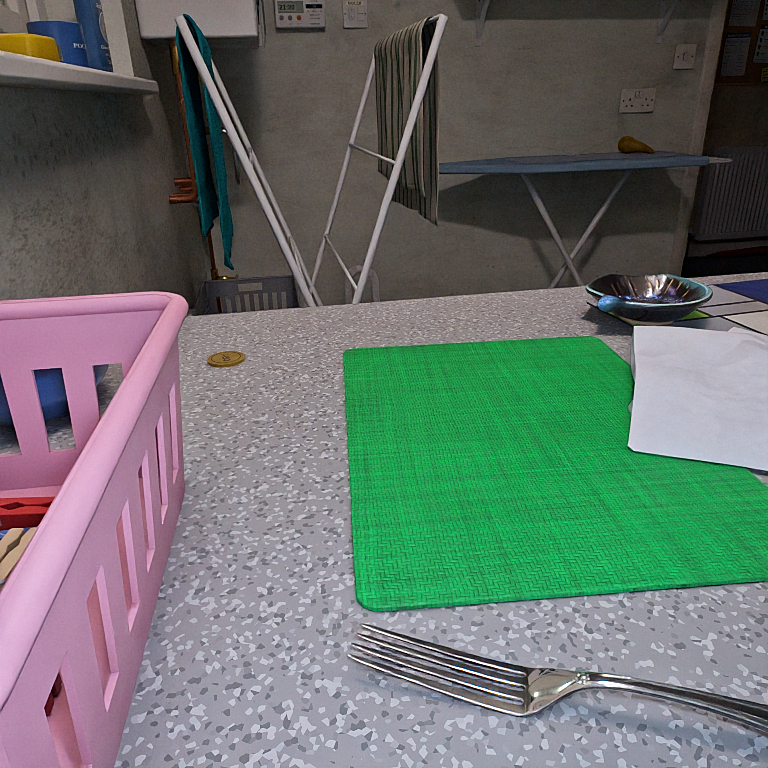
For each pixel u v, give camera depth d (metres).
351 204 2.438
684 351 0.355
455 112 2.369
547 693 0.185
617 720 0.182
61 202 0.830
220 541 0.261
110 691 0.172
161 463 0.245
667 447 0.308
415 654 0.199
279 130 2.286
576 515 0.268
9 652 0.098
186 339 0.487
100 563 0.159
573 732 0.179
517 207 2.560
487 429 0.339
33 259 0.715
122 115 1.243
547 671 0.192
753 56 3.983
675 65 2.434
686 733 0.178
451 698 0.190
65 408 0.365
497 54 2.313
